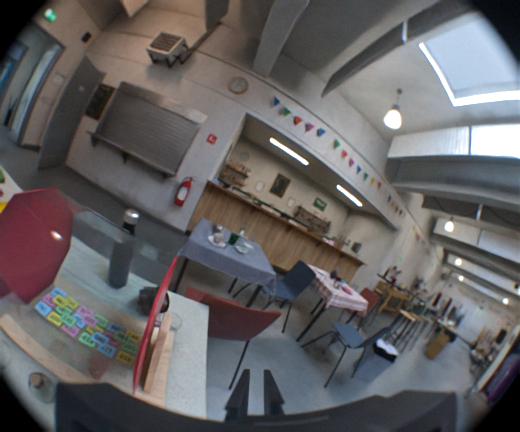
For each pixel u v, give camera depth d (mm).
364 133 3167
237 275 1169
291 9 961
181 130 2476
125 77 1912
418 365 1475
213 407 579
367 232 5172
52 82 1068
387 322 3248
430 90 1325
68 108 1350
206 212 2884
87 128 1942
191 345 369
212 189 2825
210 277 2062
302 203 5895
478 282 3576
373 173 3427
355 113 3022
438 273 6101
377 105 2486
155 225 2528
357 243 5257
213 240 1220
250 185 5382
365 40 1338
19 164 833
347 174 3253
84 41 1090
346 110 2965
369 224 5223
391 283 2081
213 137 2594
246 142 5062
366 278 4419
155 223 2595
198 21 1895
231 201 2938
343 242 4004
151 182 2518
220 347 1096
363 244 5127
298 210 5917
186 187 2513
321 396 870
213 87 2372
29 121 994
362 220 5608
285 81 2599
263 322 678
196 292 1002
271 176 5463
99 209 1802
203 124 2508
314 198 5957
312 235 3212
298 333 1725
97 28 1121
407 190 3272
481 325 3137
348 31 1342
